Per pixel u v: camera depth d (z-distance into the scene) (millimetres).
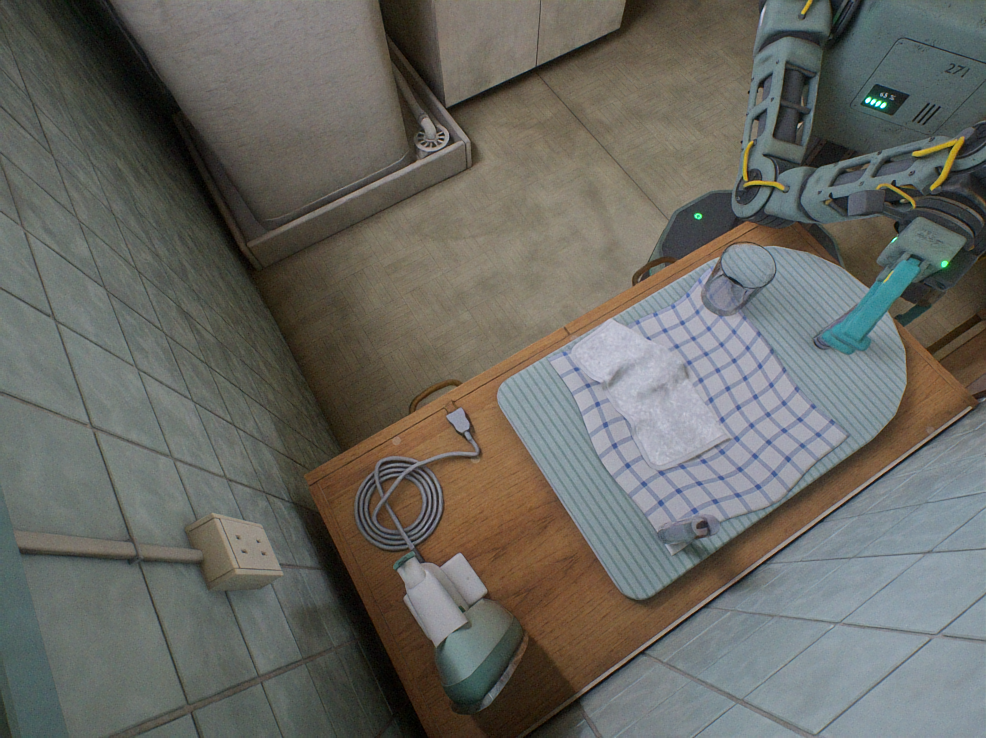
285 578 596
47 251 482
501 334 1701
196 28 1149
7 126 550
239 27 1193
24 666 233
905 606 396
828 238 1511
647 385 778
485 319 1722
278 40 1260
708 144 1978
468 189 1913
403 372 1657
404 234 1845
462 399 824
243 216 1810
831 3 811
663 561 710
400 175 1787
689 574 728
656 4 2260
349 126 1562
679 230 1526
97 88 1076
